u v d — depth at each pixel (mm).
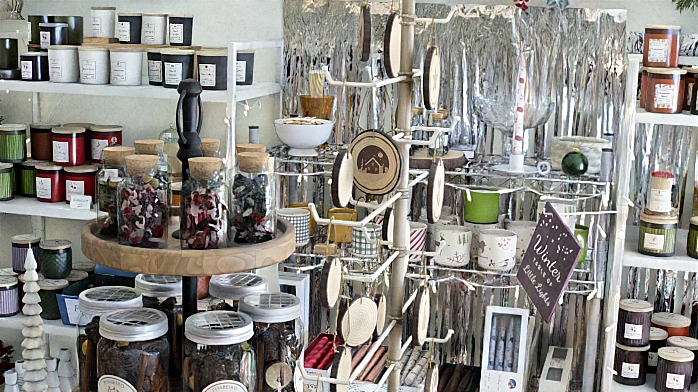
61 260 2694
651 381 2344
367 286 2801
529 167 2333
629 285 2602
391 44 1151
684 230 2503
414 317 1129
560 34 2545
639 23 2494
